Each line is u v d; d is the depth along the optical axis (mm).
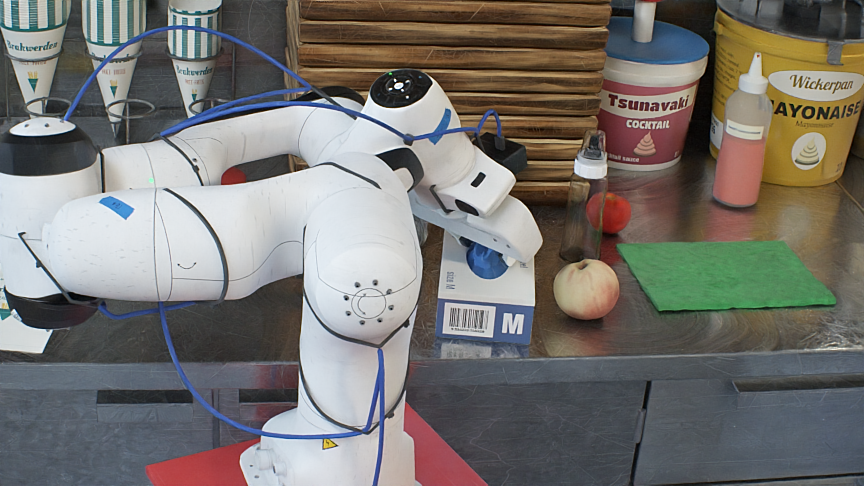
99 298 1393
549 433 1840
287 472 1464
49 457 1746
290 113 1663
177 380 1686
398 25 1965
